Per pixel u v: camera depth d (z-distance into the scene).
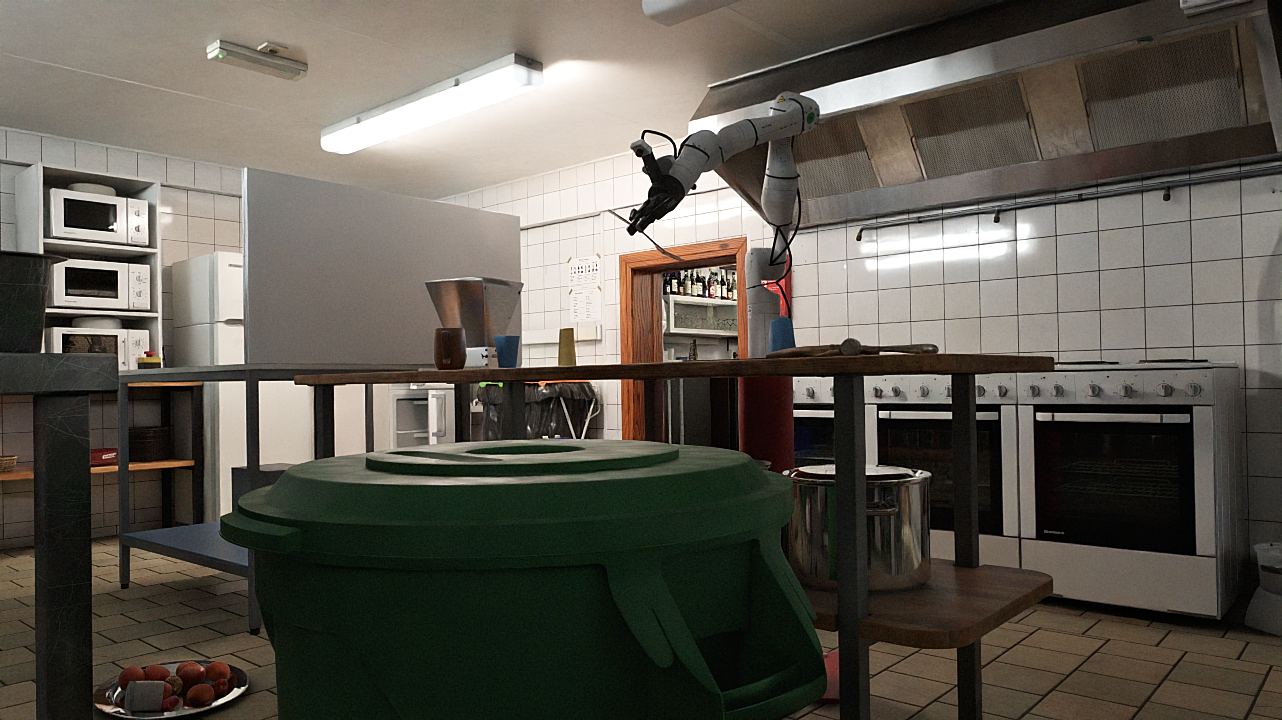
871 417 3.562
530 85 3.741
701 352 8.645
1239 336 3.262
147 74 3.849
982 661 2.540
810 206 4.312
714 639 0.801
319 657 0.769
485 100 3.929
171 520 5.177
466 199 6.309
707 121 3.911
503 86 3.750
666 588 0.720
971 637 1.456
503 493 0.727
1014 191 3.696
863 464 1.534
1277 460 3.188
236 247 5.549
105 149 4.931
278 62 3.653
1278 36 2.766
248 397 2.946
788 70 3.798
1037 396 3.144
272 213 2.995
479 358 2.658
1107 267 3.555
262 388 4.997
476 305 2.615
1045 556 3.126
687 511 0.741
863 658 1.520
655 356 5.429
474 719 0.704
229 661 2.658
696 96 4.272
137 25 3.329
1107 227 3.554
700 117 3.950
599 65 3.832
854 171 4.076
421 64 3.784
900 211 4.079
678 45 3.618
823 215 4.285
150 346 4.880
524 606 0.703
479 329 2.639
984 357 1.510
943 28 3.335
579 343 5.683
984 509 3.547
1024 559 3.174
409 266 3.416
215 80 3.938
